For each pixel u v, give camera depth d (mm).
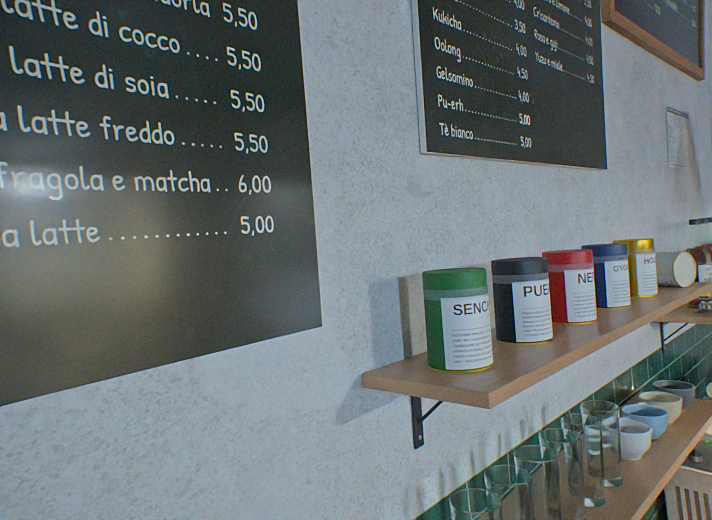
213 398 629
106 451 543
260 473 673
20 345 480
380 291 848
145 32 571
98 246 528
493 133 1096
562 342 926
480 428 1046
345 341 787
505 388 706
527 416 1186
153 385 578
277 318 680
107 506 543
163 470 584
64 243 507
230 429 644
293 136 710
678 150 2154
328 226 770
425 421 920
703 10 2388
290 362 712
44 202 497
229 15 646
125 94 553
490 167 1113
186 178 597
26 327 484
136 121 560
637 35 1755
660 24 1967
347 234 798
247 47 663
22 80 490
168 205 581
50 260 498
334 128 787
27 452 497
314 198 753
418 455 903
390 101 883
